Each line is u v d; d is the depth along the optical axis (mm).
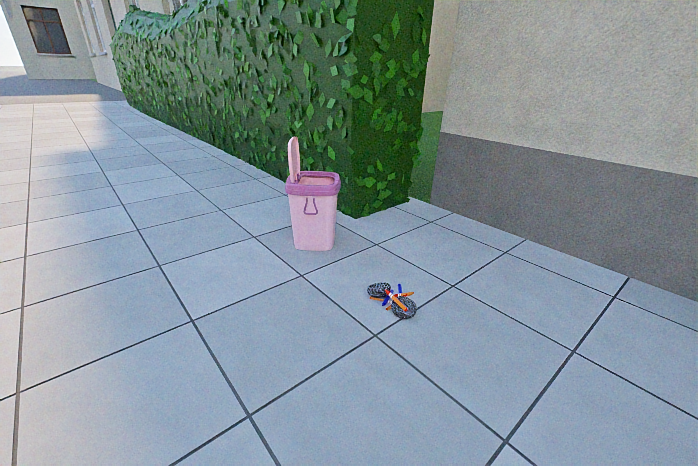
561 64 1260
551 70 1290
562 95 1286
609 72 1161
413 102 1676
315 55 1534
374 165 1660
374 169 1671
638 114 1133
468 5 1460
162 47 3348
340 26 1357
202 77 2737
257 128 2232
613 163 1223
